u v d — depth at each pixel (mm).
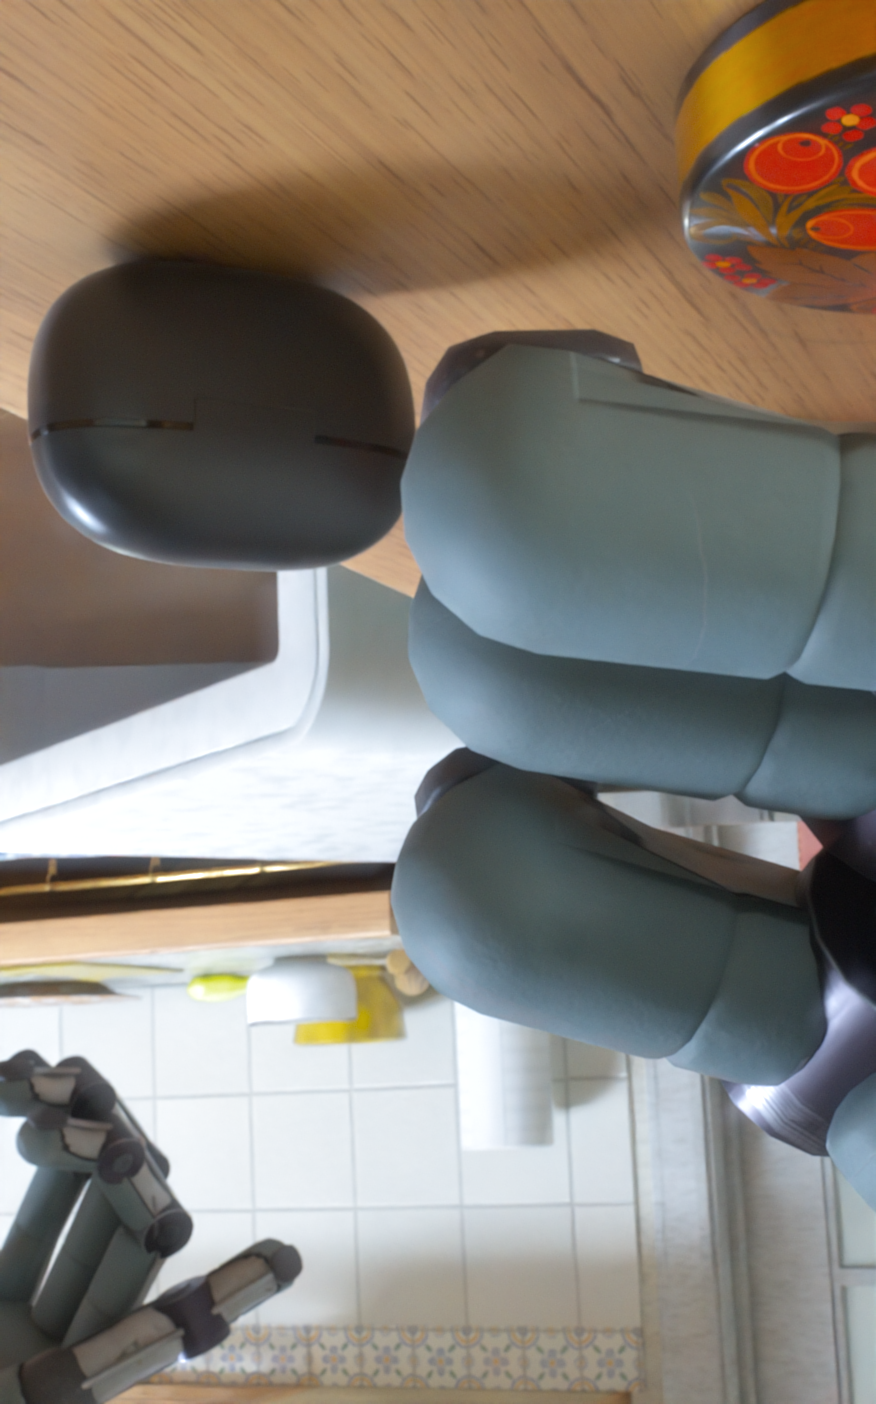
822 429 85
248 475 333
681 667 90
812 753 102
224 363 334
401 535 526
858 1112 111
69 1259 582
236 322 337
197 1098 2748
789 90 264
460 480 85
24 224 328
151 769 1124
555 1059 2551
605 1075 2522
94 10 264
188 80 283
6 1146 2860
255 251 342
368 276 355
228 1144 2719
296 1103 2687
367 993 2499
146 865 2626
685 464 84
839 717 102
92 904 2503
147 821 1251
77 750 1206
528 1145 2398
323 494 339
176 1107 2759
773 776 103
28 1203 594
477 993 110
